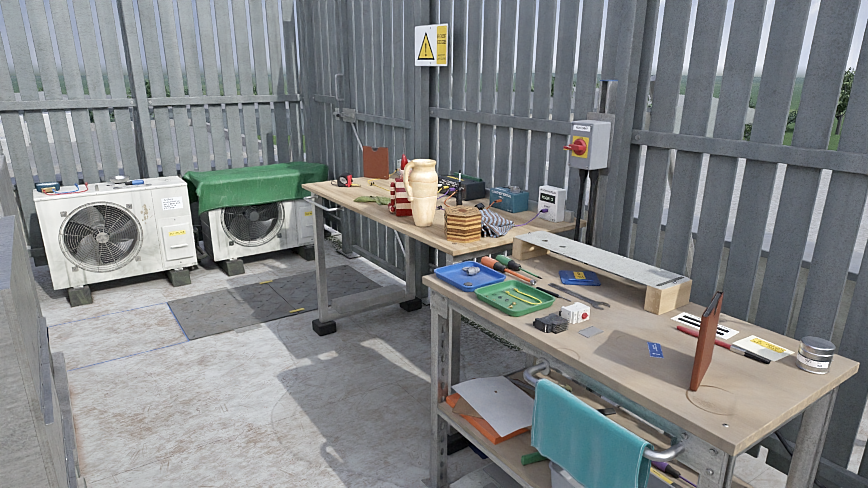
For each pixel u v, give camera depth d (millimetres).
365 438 2168
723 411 1045
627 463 1068
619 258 1647
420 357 2768
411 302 3261
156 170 3856
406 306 3264
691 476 1485
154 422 2261
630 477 1066
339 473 1983
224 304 3346
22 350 1021
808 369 1177
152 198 3478
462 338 2961
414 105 3133
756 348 1274
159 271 3898
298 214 4046
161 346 2867
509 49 2548
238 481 1944
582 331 1350
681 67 1900
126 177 3579
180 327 3070
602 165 1846
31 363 1088
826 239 1625
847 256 1589
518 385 1901
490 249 1954
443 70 2979
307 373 2621
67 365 2685
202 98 3957
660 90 1971
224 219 3849
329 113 4231
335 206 4443
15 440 1054
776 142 1690
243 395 2446
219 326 3070
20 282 1216
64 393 2097
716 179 1861
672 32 1899
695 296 1997
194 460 2046
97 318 3178
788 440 1812
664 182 2022
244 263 4060
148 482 1938
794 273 1712
